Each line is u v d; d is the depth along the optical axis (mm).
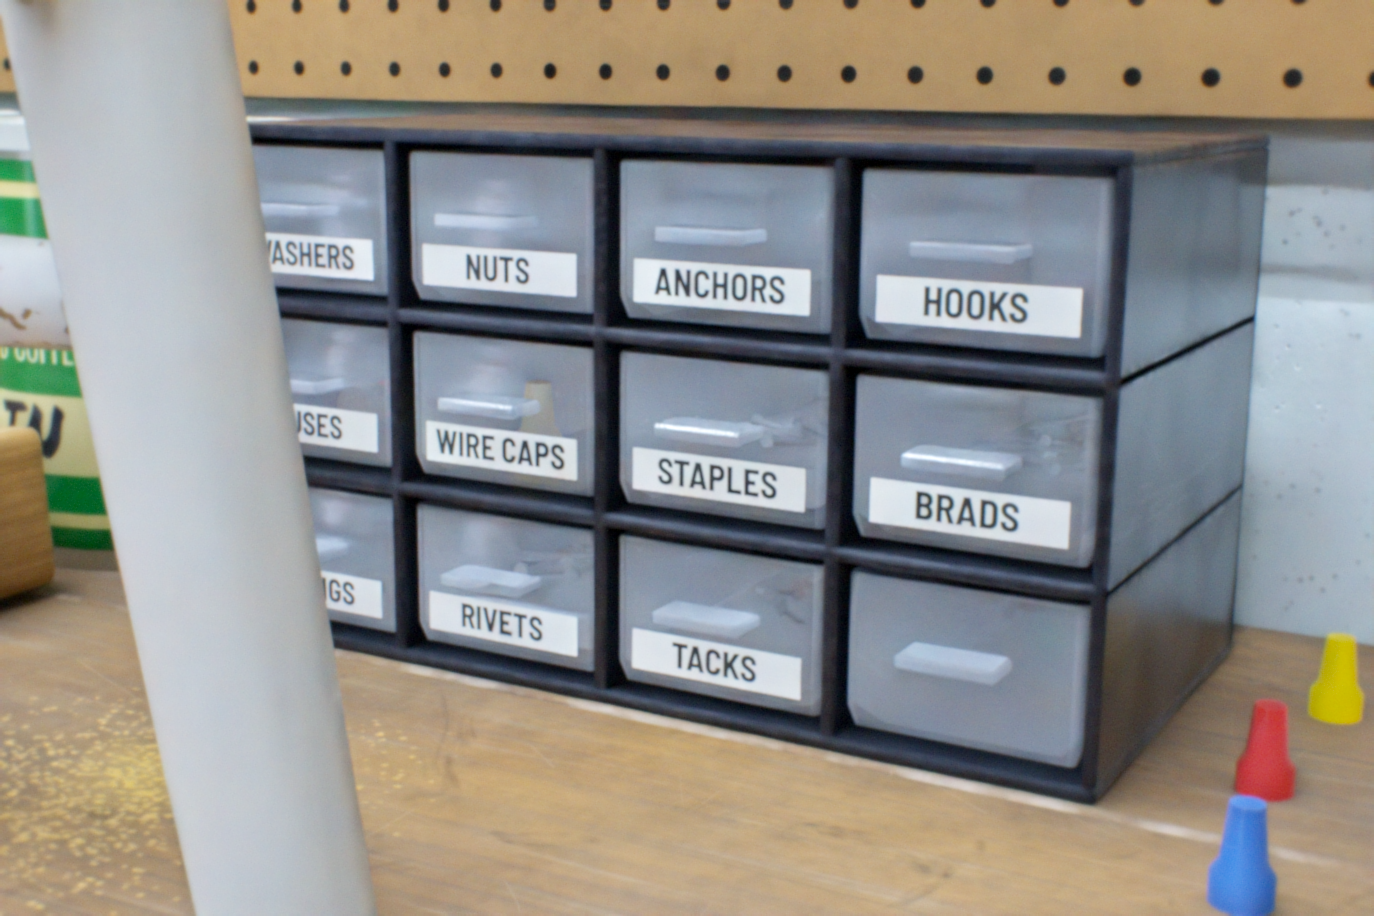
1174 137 520
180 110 268
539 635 548
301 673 294
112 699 537
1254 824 404
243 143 281
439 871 424
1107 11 595
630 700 531
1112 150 434
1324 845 444
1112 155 433
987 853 437
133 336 272
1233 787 479
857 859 433
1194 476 520
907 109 636
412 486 559
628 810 460
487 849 436
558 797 468
